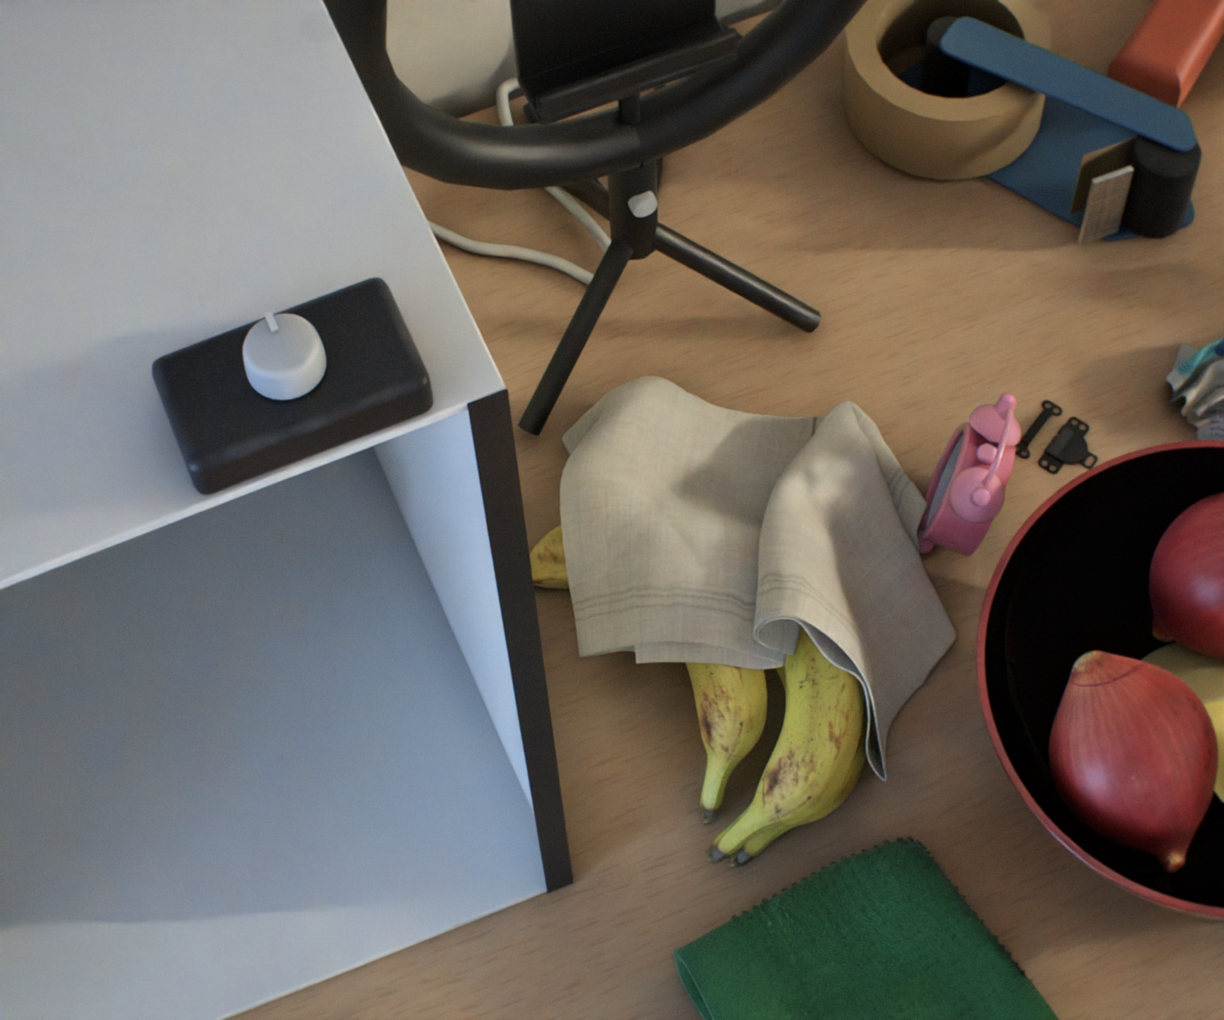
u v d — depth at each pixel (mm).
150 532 1080
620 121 997
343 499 1085
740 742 981
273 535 1077
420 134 932
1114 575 1018
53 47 711
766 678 1039
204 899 993
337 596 1061
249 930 986
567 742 1027
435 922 985
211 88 700
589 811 1011
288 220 675
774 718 1029
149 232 675
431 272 664
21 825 1012
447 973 978
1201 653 985
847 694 971
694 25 974
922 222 1154
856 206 1160
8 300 665
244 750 1026
